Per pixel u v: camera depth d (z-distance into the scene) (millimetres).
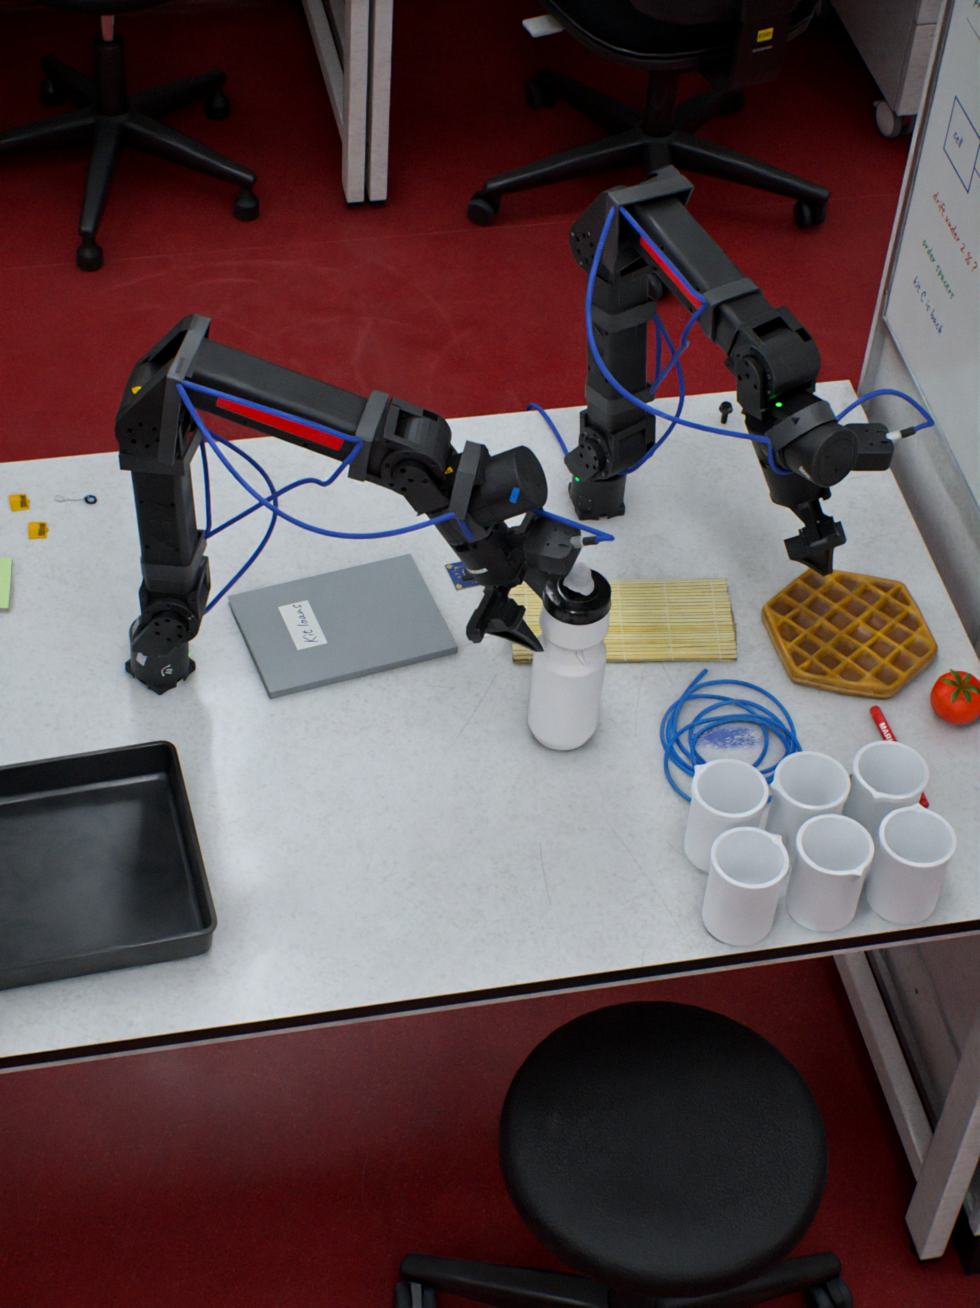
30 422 3997
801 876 2419
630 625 2719
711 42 4044
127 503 2810
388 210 4425
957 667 2714
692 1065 2648
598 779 2576
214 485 2838
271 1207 3066
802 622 2728
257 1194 3077
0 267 4255
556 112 4656
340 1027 3251
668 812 2552
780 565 2805
